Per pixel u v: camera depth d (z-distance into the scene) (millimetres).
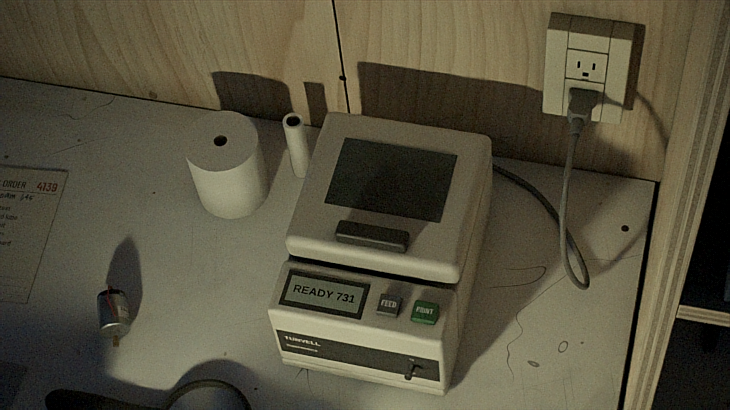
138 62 1285
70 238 1248
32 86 1358
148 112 1324
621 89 1096
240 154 1185
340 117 1142
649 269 1042
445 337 1041
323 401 1131
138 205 1262
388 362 1086
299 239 1077
